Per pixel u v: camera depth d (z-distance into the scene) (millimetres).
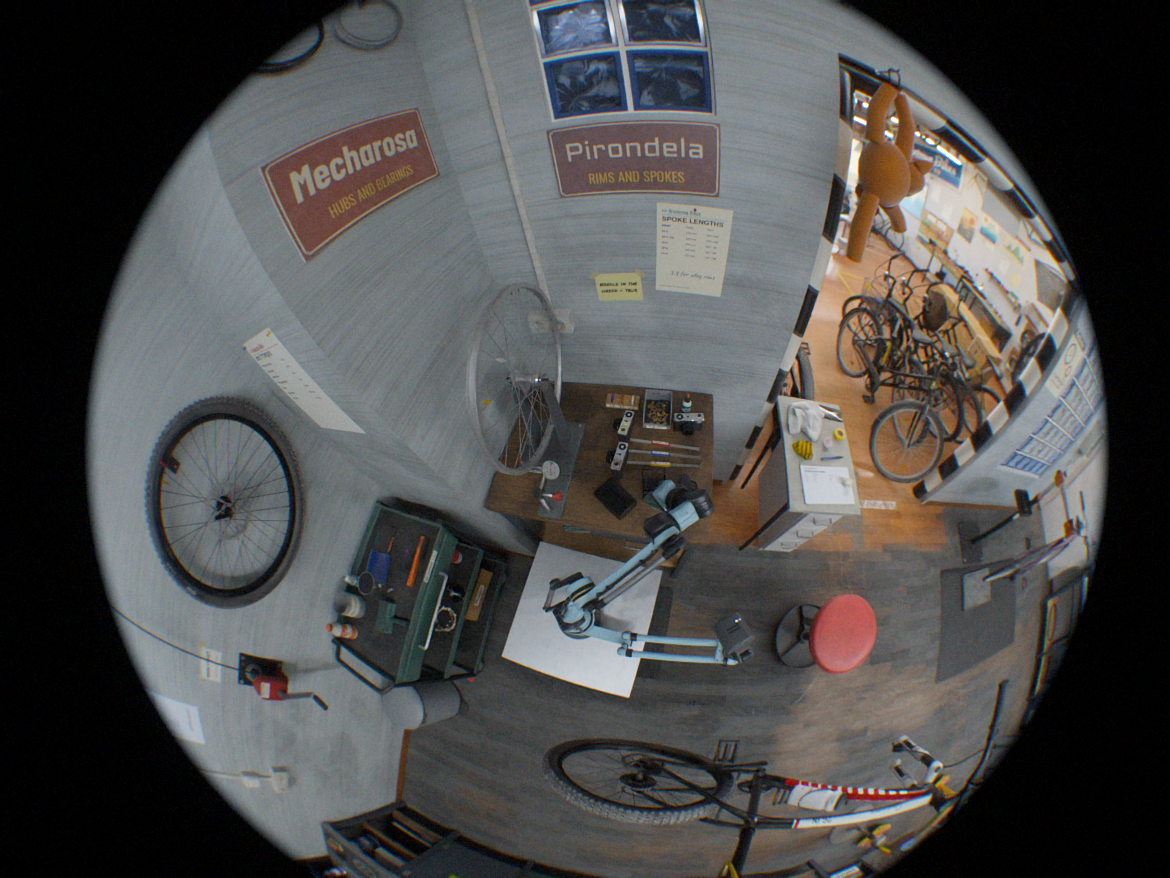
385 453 847
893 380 2008
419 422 777
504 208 753
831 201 523
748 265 768
